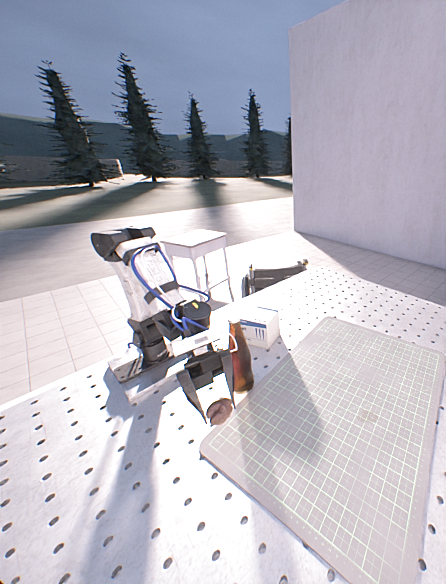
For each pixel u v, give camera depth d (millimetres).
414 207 3576
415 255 3761
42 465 530
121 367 733
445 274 3380
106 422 616
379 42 3295
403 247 3855
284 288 1251
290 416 620
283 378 730
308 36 3948
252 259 3820
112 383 711
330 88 3936
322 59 3894
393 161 3595
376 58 3371
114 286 2964
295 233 5201
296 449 549
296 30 4061
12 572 395
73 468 523
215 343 869
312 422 606
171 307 566
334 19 3608
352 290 1239
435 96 3042
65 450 554
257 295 1183
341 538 424
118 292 2831
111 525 444
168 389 692
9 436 585
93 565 404
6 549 419
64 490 491
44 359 1893
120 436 577
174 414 634
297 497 472
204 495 477
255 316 848
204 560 405
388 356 816
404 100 3281
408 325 977
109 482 499
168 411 632
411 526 439
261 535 429
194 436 576
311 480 497
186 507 462
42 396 677
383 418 617
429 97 3086
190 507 462
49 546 424
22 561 408
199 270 3420
